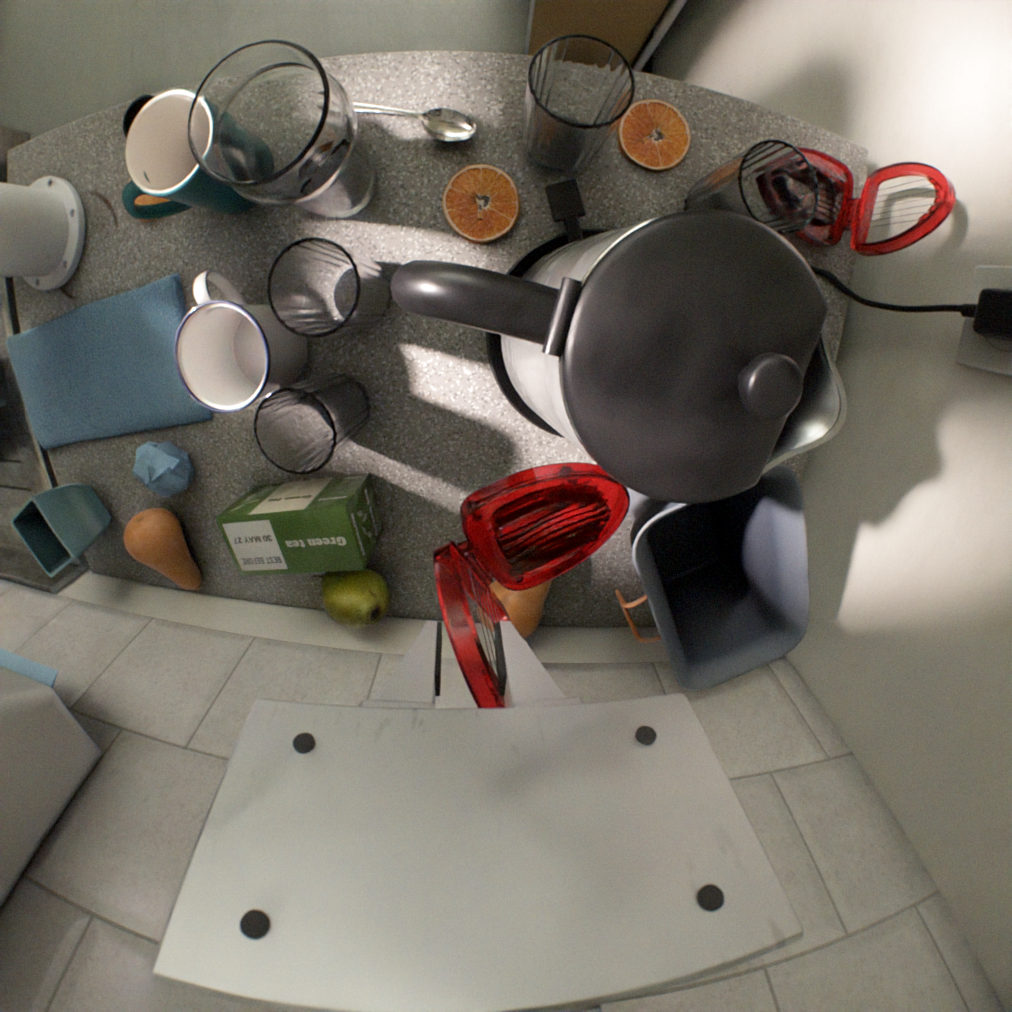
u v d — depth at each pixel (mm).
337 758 90
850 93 263
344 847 69
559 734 102
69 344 312
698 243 117
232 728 297
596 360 135
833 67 271
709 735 326
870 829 215
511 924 58
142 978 111
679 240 118
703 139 260
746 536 332
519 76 243
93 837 177
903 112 211
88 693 286
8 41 543
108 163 248
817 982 125
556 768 92
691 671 335
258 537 335
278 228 293
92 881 150
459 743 98
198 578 431
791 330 127
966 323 203
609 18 580
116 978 104
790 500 252
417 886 64
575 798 85
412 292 145
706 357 131
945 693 211
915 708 235
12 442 374
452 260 310
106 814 196
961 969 92
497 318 144
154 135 194
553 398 169
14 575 394
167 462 351
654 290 124
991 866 122
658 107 248
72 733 208
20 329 308
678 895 61
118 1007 90
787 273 119
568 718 107
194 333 270
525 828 77
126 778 227
